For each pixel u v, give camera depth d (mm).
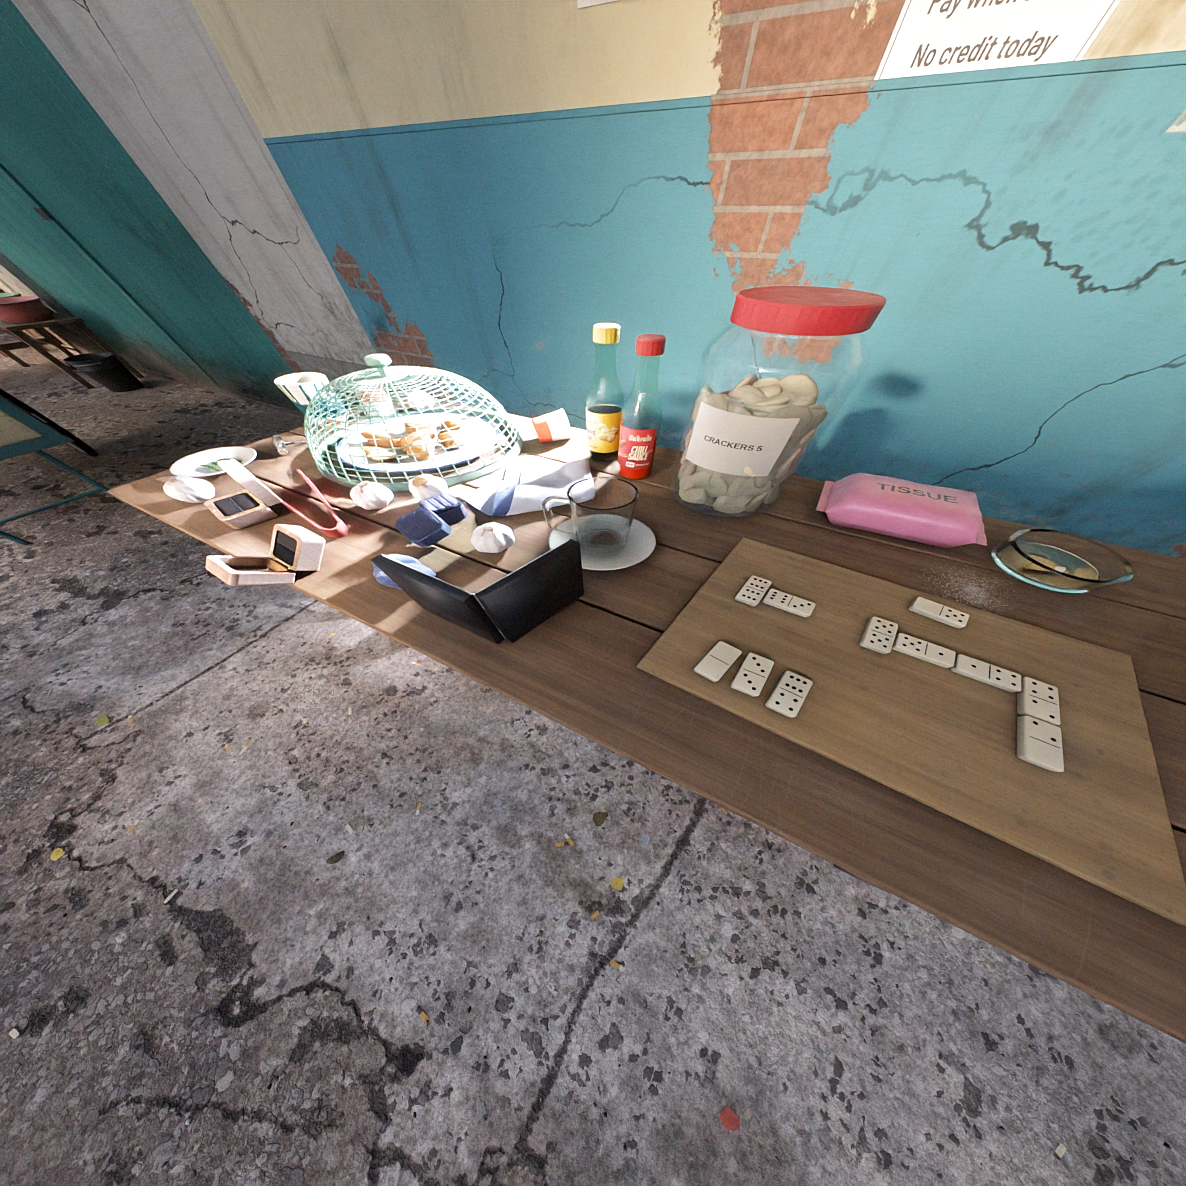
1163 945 203
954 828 241
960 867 227
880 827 242
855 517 433
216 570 356
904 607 362
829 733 277
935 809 249
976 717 285
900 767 260
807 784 260
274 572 377
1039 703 285
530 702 303
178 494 478
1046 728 272
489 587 264
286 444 615
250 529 465
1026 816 239
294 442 619
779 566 404
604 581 400
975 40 490
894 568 413
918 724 281
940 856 231
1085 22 453
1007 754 266
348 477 554
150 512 492
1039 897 217
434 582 267
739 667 316
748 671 305
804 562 408
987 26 480
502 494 485
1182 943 204
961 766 260
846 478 472
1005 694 298
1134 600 379
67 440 1390
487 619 297
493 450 613
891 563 419
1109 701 294
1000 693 299
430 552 434
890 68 533
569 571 322
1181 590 389
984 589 391
